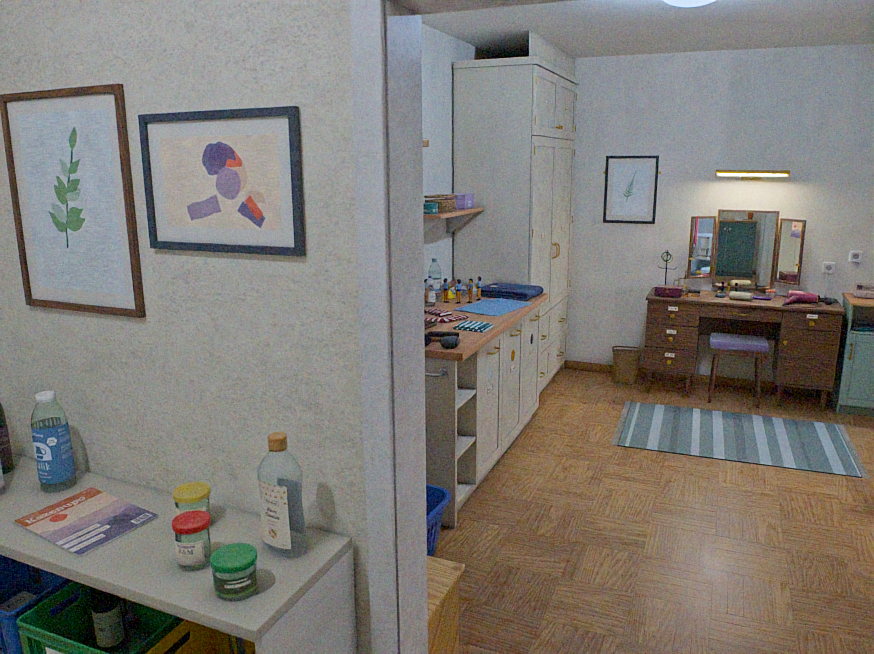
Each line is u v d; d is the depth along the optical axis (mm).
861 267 4764
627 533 3196
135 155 1544
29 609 1636
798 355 4632
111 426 1772
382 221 1312
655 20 3819
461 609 2658
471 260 4582
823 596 2696
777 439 4243
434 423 3178
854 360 4558
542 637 2493
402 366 1426
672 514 3363
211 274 1528
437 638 2020
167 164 1502
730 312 4750
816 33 4139
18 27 1608
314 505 1552
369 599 1528
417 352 1491
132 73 1498
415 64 1361
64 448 1704
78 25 1531
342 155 1334
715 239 5113
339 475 1505
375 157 1289
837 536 3134
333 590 1448
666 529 3226
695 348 4897
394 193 1325
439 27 4026
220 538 1499
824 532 3171
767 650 2399
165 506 1640
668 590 2759
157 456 1726
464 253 4591
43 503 1650
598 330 5618
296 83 1340
